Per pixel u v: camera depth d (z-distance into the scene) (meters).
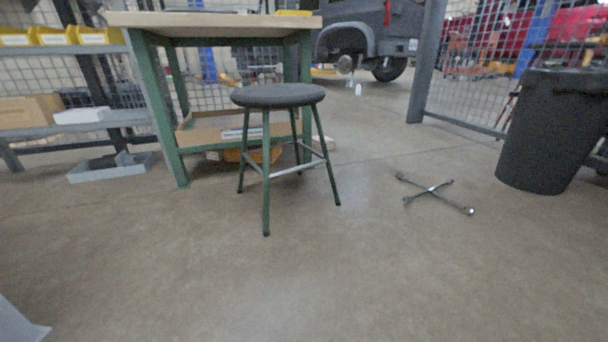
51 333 0.498
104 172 1.140
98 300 0.569
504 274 0.620
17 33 0.915
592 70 0.909
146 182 1.112
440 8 1.599
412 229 0.789
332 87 4.231
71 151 1.504
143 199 0.978
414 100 1.875
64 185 1.095
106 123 1.040
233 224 0.826
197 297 0.575
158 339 0.488
